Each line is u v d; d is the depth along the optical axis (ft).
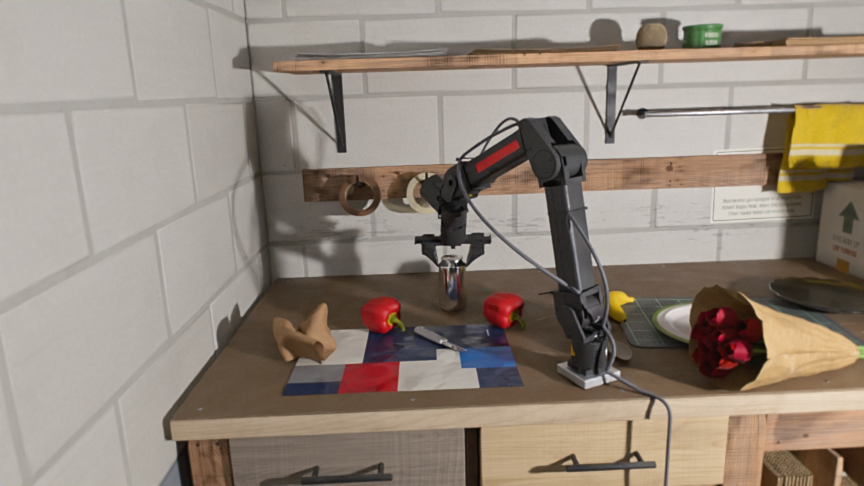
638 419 3.355
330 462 3.426
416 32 5.305
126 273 2.969
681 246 5.835
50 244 2.366
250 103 5.287
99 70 2.786
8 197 2.135
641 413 3.346
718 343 3.302
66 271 2.476
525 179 5.565
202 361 3.923
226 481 3.471
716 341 3.333
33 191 2.275
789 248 5.879
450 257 4.756
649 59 4.587
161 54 3.474
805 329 3.415
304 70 4.525
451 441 3.421
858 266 5.219
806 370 3.338
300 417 3.284
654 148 5.608
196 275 3.879
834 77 5.510
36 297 2.273
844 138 5.282
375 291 5.277
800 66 5.482
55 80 2.442
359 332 4.365
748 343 3.210
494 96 5.452
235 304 4.658
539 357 3.874
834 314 4.431
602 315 3.555
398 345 4.118
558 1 5.285
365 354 3.992
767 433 3.533
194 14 4.025
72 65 2.567
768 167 5.613
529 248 5.788
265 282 5.576
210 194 4.192
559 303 3.538
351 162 5.547
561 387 3.476
